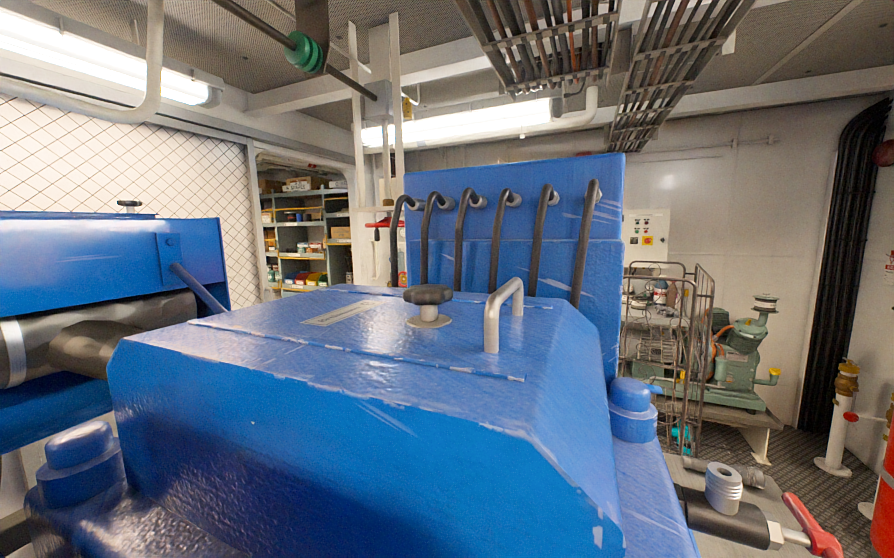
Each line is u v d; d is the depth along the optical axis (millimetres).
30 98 568
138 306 649
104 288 563
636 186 2484
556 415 165
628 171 2491
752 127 2170
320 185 3413
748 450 2068
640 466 327
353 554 196
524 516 145
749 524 305
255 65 1439
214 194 1628
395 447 170
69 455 294
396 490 174
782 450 2062
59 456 292
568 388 199
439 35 1239
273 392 204
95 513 284
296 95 1630
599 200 445
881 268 1881
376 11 1094
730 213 2281
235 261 1738
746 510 312
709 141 2270
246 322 314
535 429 145
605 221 445
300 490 208
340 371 203
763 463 1950
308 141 2162
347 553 198
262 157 2365
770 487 775
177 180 1478
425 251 472
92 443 306
